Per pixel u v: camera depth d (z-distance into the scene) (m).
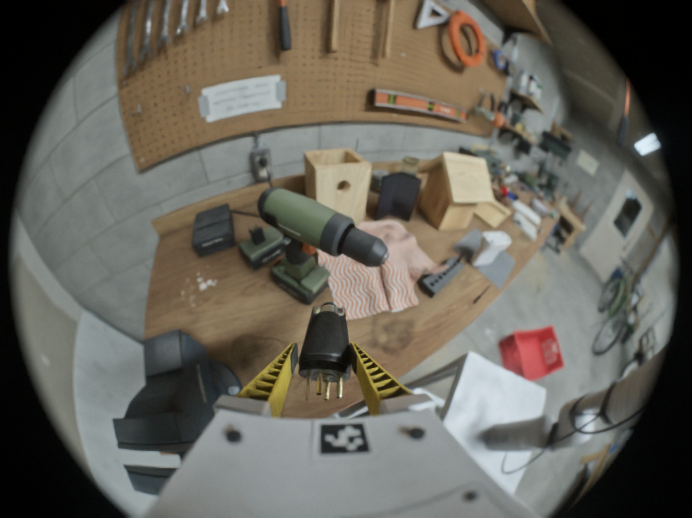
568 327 1.244
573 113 1.340
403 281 0.441
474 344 1.236
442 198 0.576
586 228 1.977
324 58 0.409
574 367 0.928
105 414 0.244
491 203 0.772
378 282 0.460
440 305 0.440
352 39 0.383
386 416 0.063
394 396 0.097
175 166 0.444
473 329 1.320
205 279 0.443
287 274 0.412
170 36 0.149
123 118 0.226
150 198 0.450
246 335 0.365
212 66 0.292
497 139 1.065
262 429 0.052
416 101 0.607
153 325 0.336
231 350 0.339
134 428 0.080
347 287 0.459
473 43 0.449
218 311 0.391
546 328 1.074
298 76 0.426
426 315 0.422
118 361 0.518
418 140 0.824
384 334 0.390
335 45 0.360
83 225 0.296
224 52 0.278
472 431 0.348
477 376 0.459
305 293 0.392
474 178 0.513
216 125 0.420
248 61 0.331
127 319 0.645
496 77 0.629
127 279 0.546
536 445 0.159
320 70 0.435
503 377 0.445
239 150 0.531
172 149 0.389
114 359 0.495
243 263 0.488
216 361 0.306
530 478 0.382
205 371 0.252
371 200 0.720
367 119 0.627
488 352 1.185
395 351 0.366
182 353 0.215
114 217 0.387
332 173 0.446
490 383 0.439
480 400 0.408
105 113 0.175
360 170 0.466
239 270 0.472
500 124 0.781
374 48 0.424
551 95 0.914
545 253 2.050
